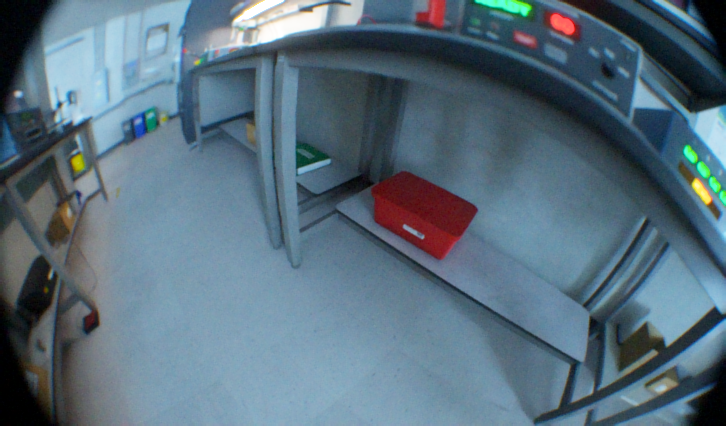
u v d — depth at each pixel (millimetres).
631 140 106
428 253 907
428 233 858
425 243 892
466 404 575
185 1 1517
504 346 777
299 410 526
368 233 987
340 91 1324
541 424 377
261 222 1215
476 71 269
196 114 1467
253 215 1249
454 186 1126
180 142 2045
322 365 690
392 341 804
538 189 832
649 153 87
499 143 882
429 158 1154
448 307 947
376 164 1396
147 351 445
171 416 281
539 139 743
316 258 1084
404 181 1015
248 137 1552
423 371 705
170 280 778
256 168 1660
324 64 441
